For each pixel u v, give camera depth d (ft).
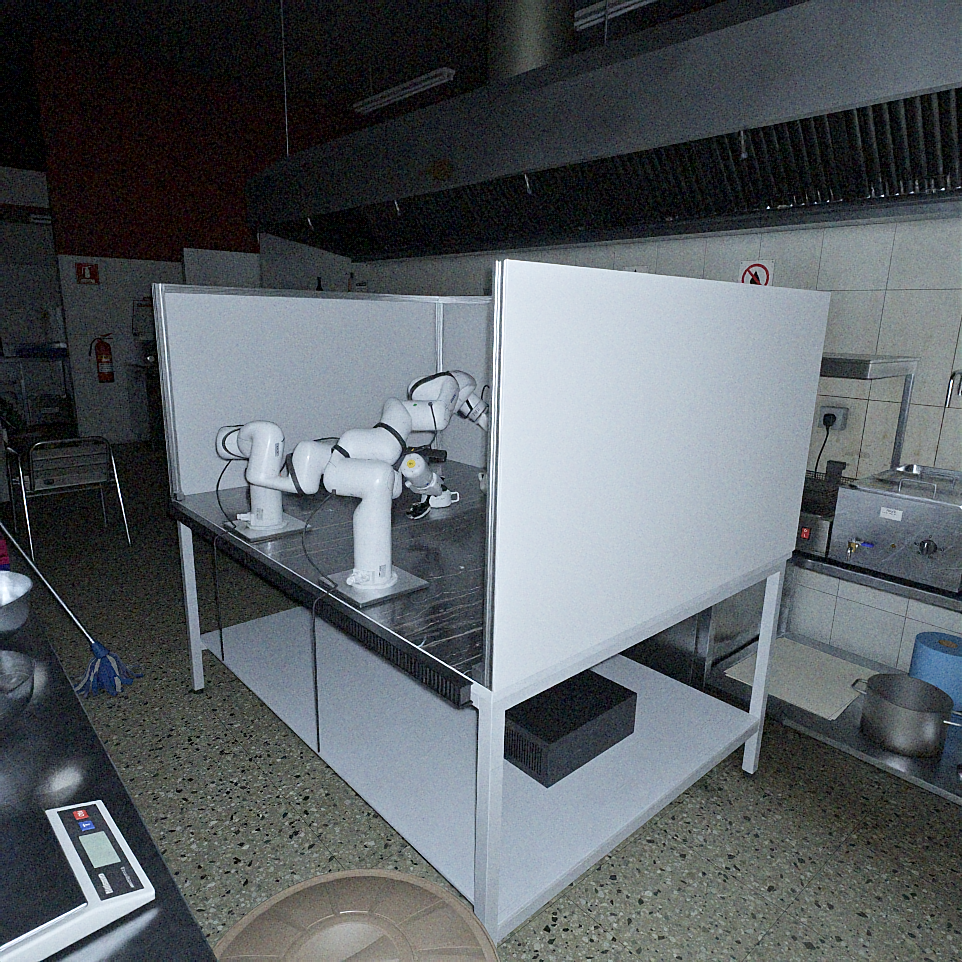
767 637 6.975
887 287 8.057
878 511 6.417
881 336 8.178
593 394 4.162
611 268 10.998
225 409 8.424
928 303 7.767
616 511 4.569
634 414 4.492
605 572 4.621
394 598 5.408
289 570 5.984
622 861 6.202
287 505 7.952
